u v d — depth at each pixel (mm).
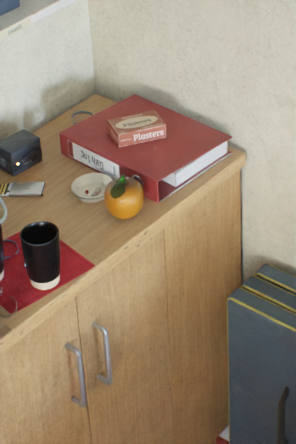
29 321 2025
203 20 2396
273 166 2435
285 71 2295
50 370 2146
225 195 2464
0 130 2528
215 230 2475
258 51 2323
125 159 2355
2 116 2520
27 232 2073
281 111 2350
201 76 2473
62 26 2587
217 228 2479
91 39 2680
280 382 2435
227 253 2546
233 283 2610
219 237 2497
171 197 2321
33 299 2066
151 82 2596
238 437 2628
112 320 2261
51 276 2066
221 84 2440
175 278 2404
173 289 2410
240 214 2541
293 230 2475
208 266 2497
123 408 2393
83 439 2307
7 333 1987
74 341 2180
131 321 2317
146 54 2567
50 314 2068
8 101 2520
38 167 2454
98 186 2364
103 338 2200
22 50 2506
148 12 2503
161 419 2535
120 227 2243
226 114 2469
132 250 2216
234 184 2481
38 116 2616
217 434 2777
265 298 2435
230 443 2663
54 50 2590
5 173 2442
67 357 2177
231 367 2533
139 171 2310
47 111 2635
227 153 2446
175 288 2416
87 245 2199
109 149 2394
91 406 2294
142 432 2486
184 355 2531
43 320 2057
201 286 2499
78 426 2279
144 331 2368
